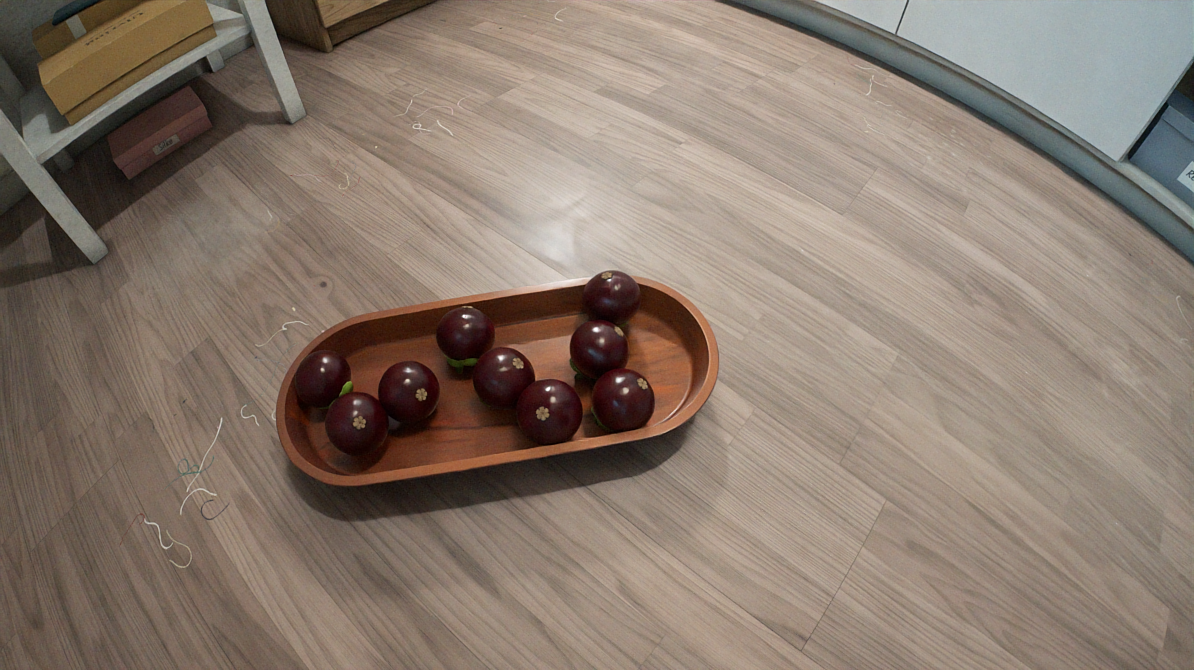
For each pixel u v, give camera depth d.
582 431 0.514
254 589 0.445
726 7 1.193
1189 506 0.483
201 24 0.643
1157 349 0.633
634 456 0.536
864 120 0.908
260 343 0.601
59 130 0.560
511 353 0.490
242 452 0.522
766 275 0.672
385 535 0.484
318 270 0.667
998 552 0.473
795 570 0.473
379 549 0.476
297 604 0.441
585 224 0.714
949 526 0.491
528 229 0.707
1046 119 0.851
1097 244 0.765
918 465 0.530
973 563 0.468
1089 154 0.853
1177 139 0.681
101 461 0.503
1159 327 0.660
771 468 0.530
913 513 0.501
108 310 0.631
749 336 0.619
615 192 0.752
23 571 0.416
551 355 0.560
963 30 0.849
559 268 0.669
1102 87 0.708
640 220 0.721
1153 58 0.596
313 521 0.487
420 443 0.502
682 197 0.750
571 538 0.489
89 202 0.783
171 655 0.398
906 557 0.476
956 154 0.873
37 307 0.637
